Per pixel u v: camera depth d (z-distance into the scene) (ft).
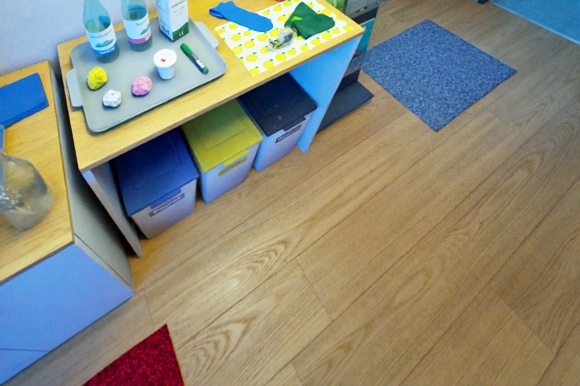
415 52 6.925
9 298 2.054
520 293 3.784
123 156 3.820
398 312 3.682
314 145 5.318
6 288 1.945
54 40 3.174
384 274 3.958
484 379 3.268
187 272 4.026
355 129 5.529
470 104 5.848
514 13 7.904
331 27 3.270
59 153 2.457
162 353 3.465
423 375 3.300
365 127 5.554
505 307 3.691
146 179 3.593
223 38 3.214
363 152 5.200
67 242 1.992
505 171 4.901
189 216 4.528
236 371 3.357
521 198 4.596
